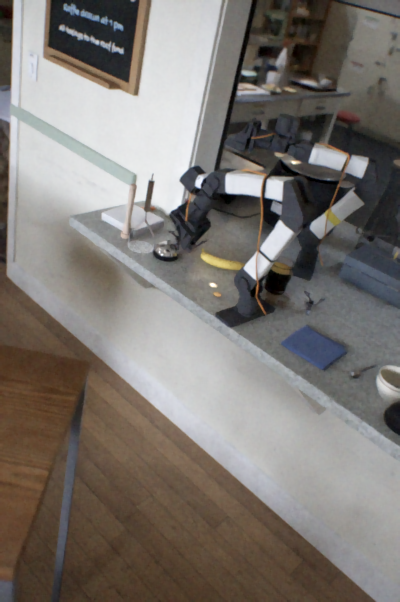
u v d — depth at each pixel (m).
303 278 1.974
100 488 2.160
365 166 1.803
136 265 1.851
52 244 2.844
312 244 1.966
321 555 2.102
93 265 2.648
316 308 1.824
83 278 2.735
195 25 1.875
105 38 2.165
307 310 1.771
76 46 2.293
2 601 0.886
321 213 2.159
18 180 2.902
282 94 4.605
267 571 2.004
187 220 1.677
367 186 1.818
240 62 2.000
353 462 1.913
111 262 2.546
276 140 1.858
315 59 8.482
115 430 2.420
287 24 7.638
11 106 2.729
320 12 8.234
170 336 2.401
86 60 2.274
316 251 2.015
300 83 5.086
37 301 3.073
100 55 2.210
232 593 1.911
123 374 2.693
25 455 1.018
